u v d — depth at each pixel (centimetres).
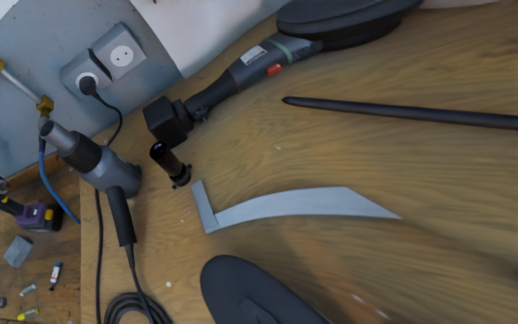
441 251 20.5
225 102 41.4
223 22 44.3
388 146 24.0
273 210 25.1
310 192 24.2
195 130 44.6
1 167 83.9
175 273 28.8
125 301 30.5
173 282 28.3
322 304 21.3
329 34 28.3
